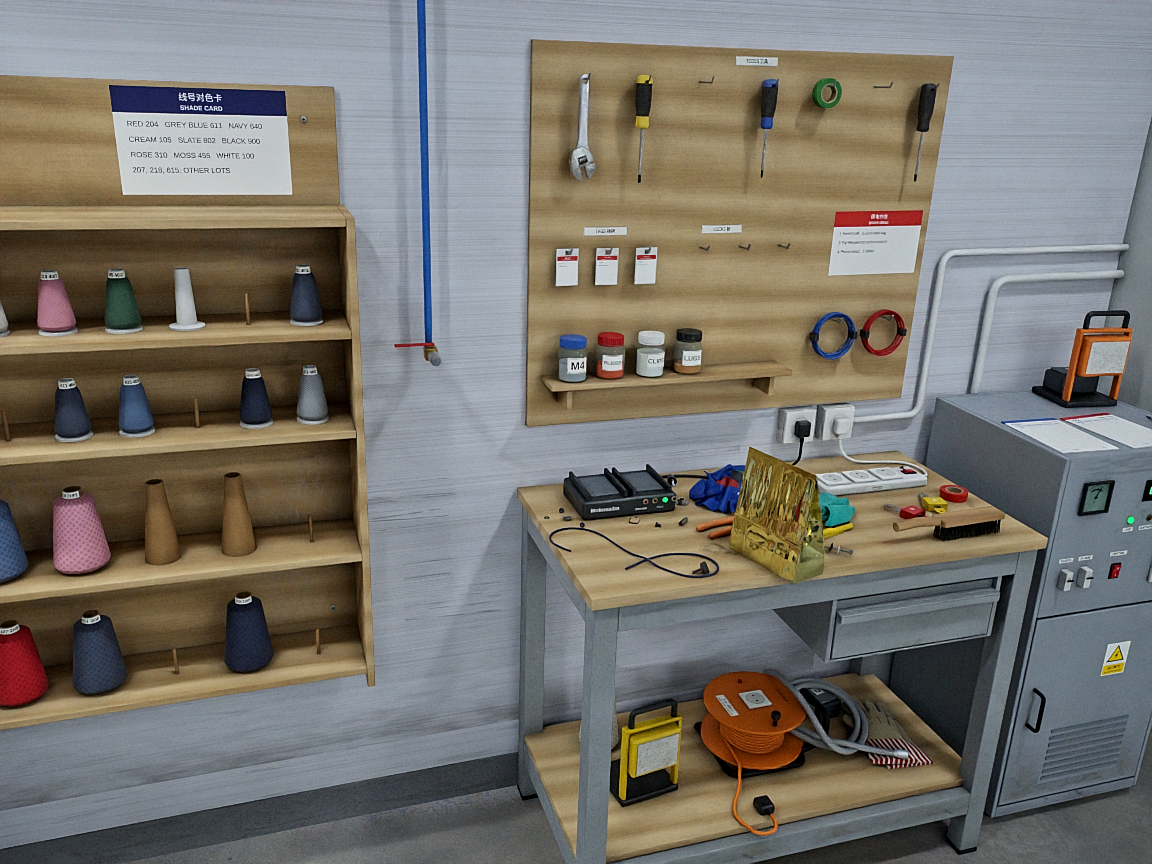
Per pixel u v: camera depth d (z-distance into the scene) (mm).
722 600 1944
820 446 2557
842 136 2264
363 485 1989
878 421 2588
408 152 1994
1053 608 2328
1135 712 2549
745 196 2239
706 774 2372
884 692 2714
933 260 2473
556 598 2461
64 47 1756
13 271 1835
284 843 2394
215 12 1809
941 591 2136
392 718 2429
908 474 2405
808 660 2793
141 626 2137
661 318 2275
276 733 2343
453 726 2493
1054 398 2562
